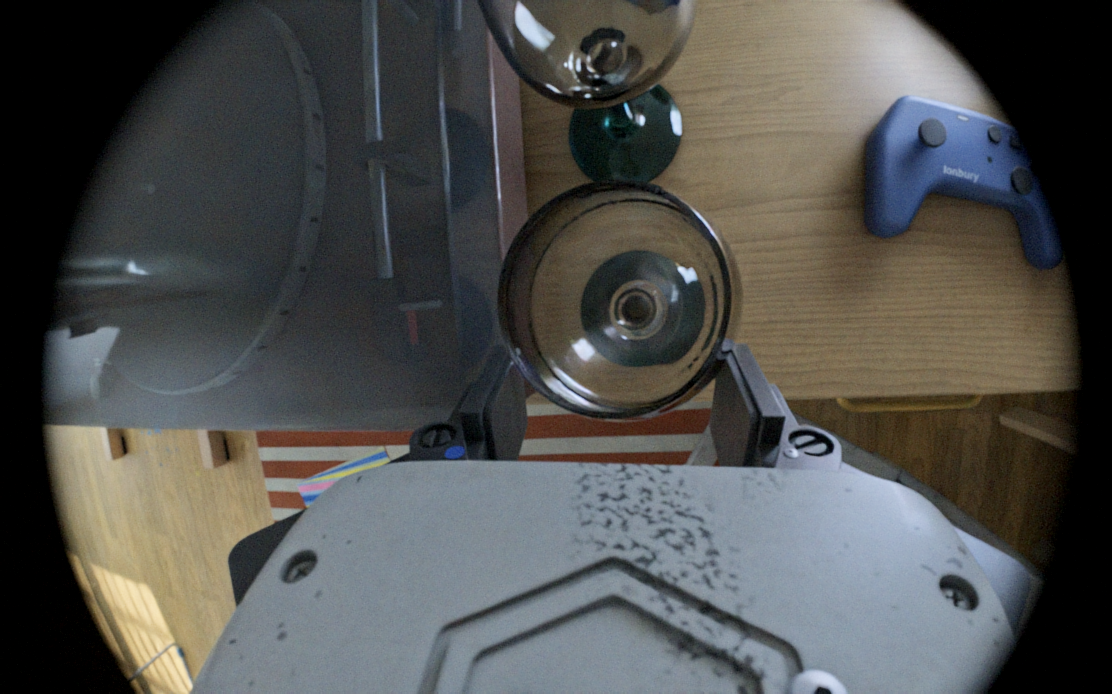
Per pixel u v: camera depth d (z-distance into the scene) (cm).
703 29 27.2
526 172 31.2
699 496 6.2
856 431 85.7
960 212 25.5
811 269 28.2
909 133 23.6
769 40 26.4
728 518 5.8
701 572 5.1
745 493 6.2
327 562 5.6
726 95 27.6
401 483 6.8
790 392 29.7
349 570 5.5
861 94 25.8
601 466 6.8
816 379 29.2
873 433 85.0
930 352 27.3
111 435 128.8
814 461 8.7
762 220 28.4
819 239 27.8
